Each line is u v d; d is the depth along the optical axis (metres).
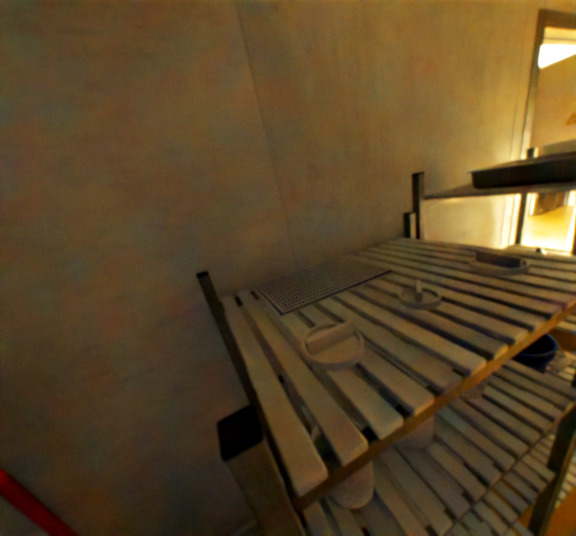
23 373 0.518
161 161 0.523
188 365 0.672
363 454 0.212
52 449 0.581
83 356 0.557
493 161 1.008
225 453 0.141
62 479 0.609
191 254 0.599
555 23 0.944
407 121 0.770
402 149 0.791
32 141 0.434
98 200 0.495
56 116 0.438
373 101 0.700
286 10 0.548
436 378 0.254
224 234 0.620
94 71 0.444
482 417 0.500
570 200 4.943
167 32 0.472
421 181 0.759
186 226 0.577
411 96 0.751
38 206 0.459
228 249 0.635
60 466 0.599
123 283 0.553
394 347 0.311
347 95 0.662
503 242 1.212
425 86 0.764
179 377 0.670
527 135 1.057
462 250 0.589
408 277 0.520
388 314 0.386
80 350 0.551
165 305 0.604
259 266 0.685
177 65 0.492
